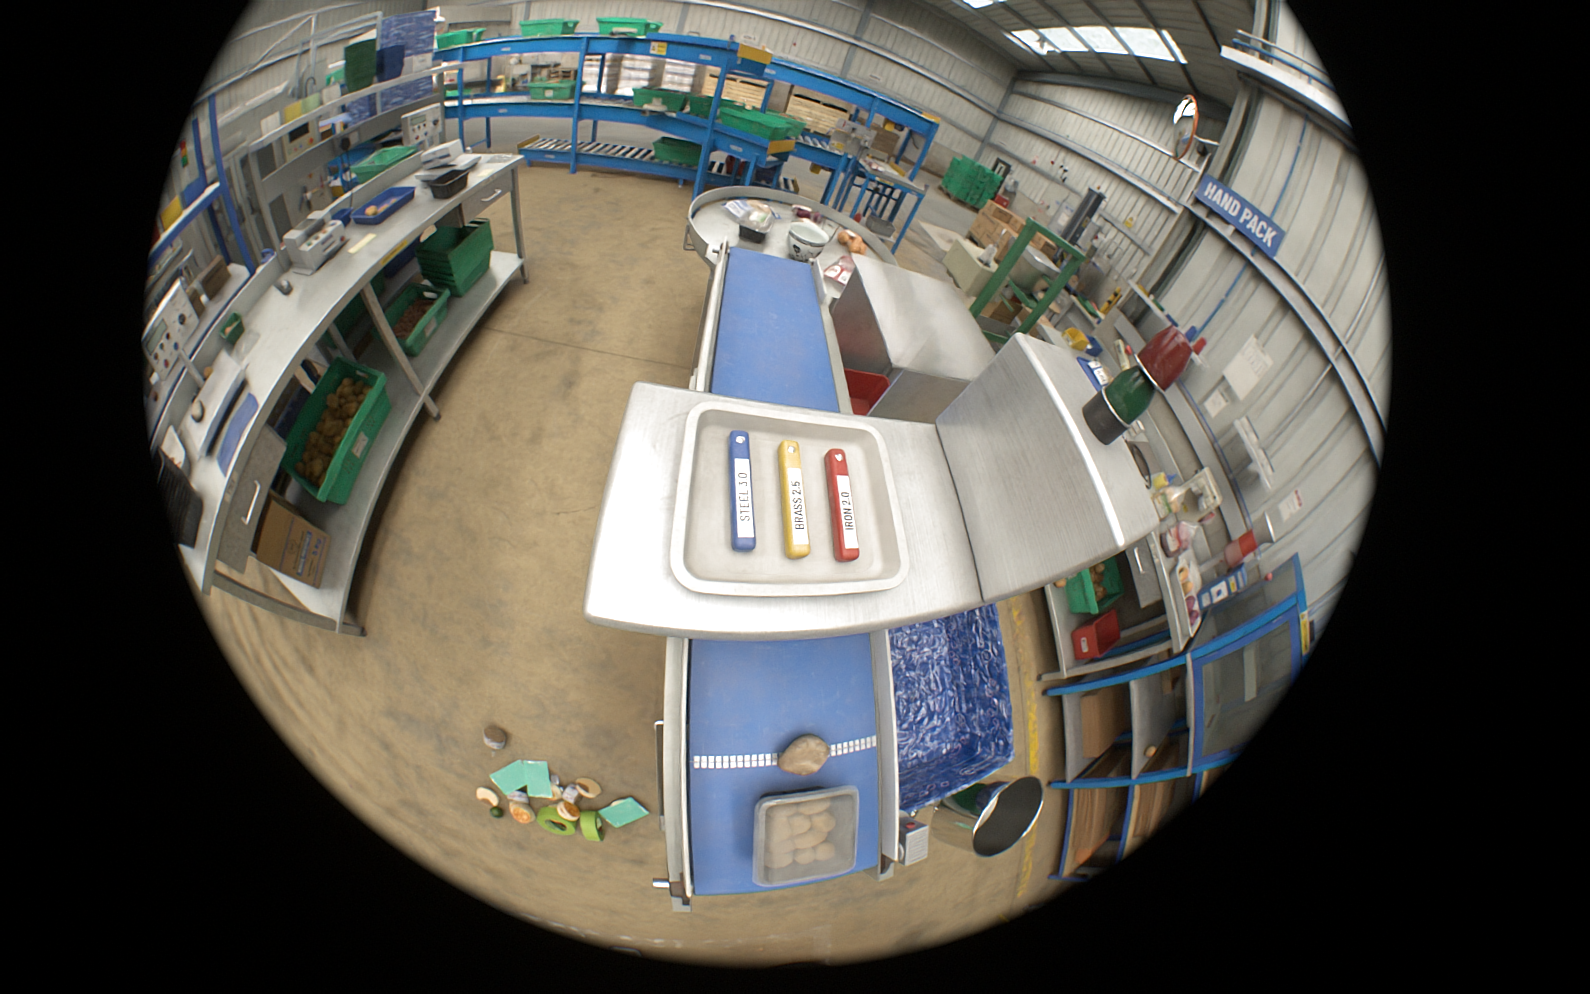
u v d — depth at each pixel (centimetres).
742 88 809.3
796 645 43.3
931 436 43.5
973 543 32.1
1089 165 602.1
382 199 86.5
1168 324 109.0
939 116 974.0
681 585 24.2
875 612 25.8
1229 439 71.0
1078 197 650.8
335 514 54.6
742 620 23.3
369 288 67.9
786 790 23.6
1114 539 16.4
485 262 162.9
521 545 101.3
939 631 78.0
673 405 36.7
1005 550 27.4
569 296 201.0
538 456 129.1
